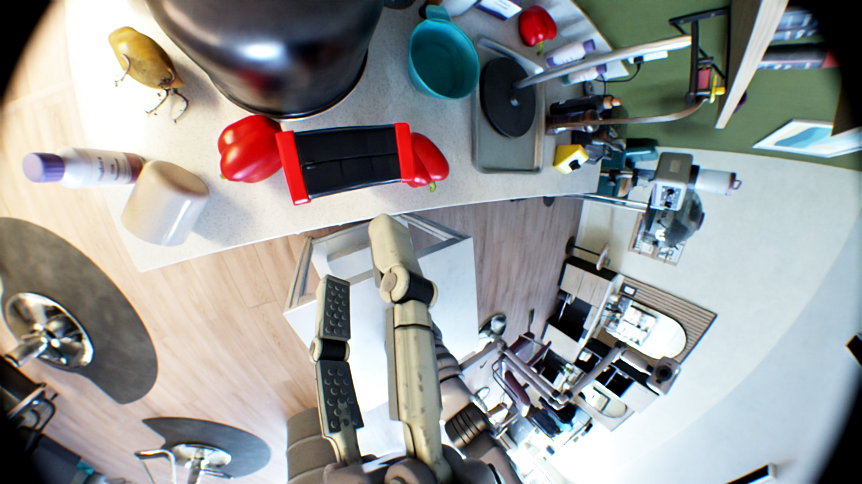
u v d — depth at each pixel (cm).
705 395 124.5
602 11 26.0
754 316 87.5
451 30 22.2
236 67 9.7
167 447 79.1
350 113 25.4
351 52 14.2
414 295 5.8
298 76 13.3
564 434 344.6
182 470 89.5
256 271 94.1
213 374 93.4
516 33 31.6
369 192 31.2
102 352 48.9
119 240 49.7
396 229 8.0
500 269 199.1
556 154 50.1
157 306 67.2
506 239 187.4
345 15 10.3
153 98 11.8
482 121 35.8
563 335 292.5
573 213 245.3
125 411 59.0
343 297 9.9
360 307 51.7
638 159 160.6
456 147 35.7
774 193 65.2
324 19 9.7
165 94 12.4
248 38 8.1
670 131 95.0
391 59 24.6
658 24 22.9
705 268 130.8
